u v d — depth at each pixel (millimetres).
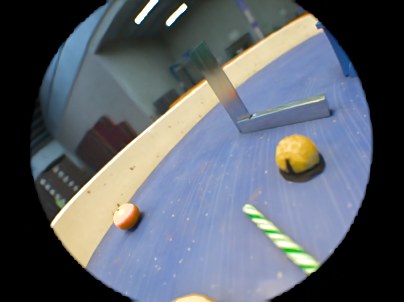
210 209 212
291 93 342
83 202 364
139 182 488
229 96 296
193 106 718
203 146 418
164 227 240
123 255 239
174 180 359
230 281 120
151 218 286
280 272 103
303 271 93
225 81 278
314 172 151
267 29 8354
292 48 758
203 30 9537
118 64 7088
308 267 86
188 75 11434
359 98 184
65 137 12532
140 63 8325
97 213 371
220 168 280
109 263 240
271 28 8073
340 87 237
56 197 4013
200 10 8810
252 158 246
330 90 251
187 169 363
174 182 350
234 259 136
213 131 465
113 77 6730
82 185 4763
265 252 125
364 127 148
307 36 740
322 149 172
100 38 5683
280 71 541
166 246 203
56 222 291
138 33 8338
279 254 116
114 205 410
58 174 4279
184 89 10447
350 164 133
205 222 198
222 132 414
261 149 250
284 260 109
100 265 249
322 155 165
